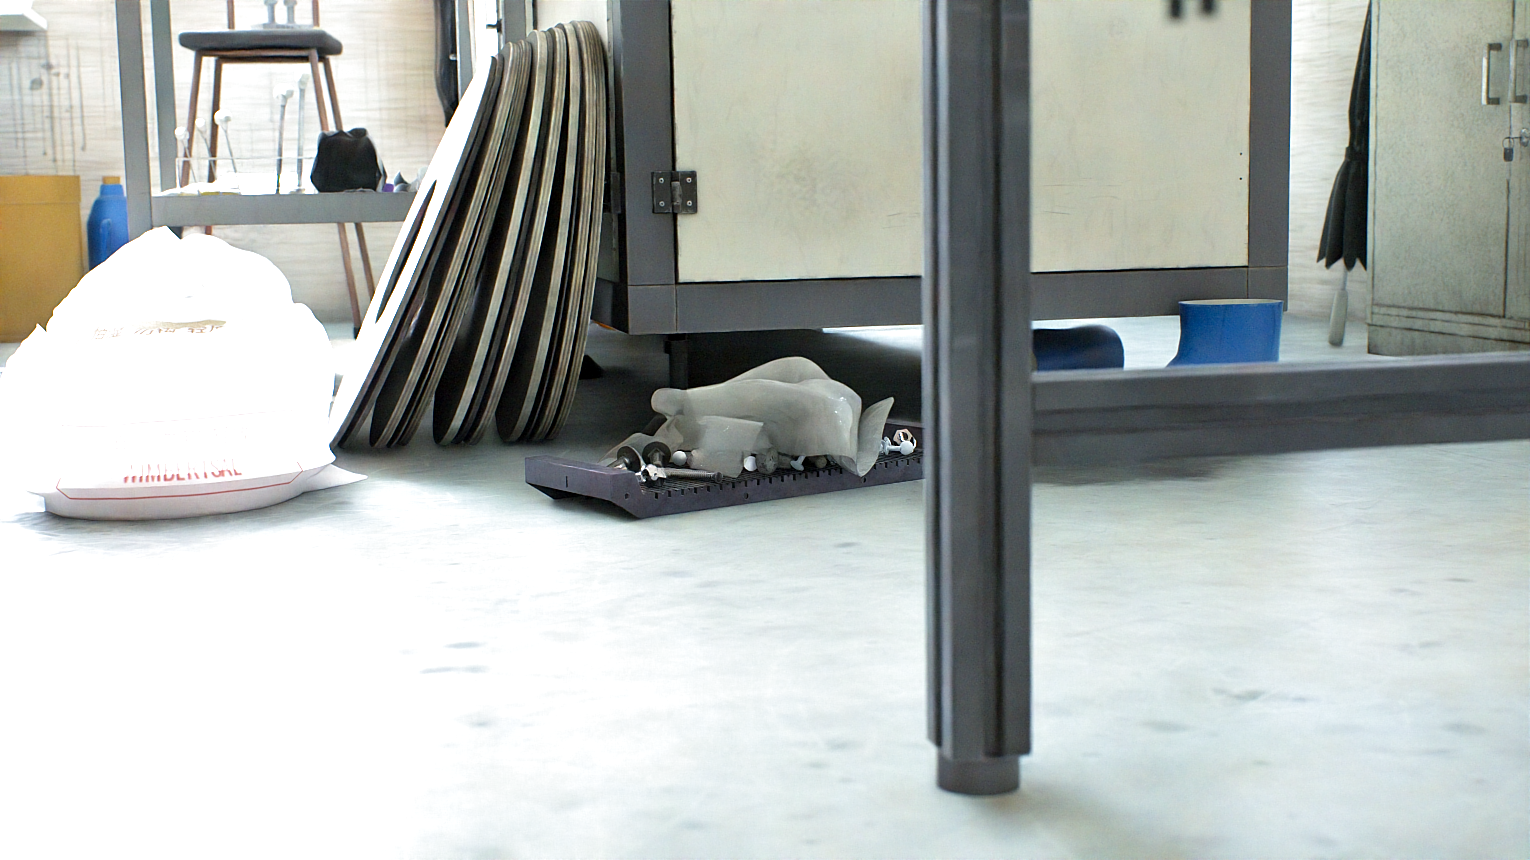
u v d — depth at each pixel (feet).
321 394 6.769
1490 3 10.429
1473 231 10.676
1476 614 4.744
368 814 3.362
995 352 3.336
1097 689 4.105
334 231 16.268
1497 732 3.737
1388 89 11.431
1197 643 4.497
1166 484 6.859
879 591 5.136
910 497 6.673
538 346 7.590
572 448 8.099
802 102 7.799
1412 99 11.193
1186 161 8.234
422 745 3.777
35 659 4.541
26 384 6.436
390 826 3.296
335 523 6.351
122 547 5.982
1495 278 10.501
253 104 15.993
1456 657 4.324
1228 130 8.265
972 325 3.291
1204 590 5.076
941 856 3.102
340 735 3.857
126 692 4.223
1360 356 11.627
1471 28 10.606
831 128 7.840
